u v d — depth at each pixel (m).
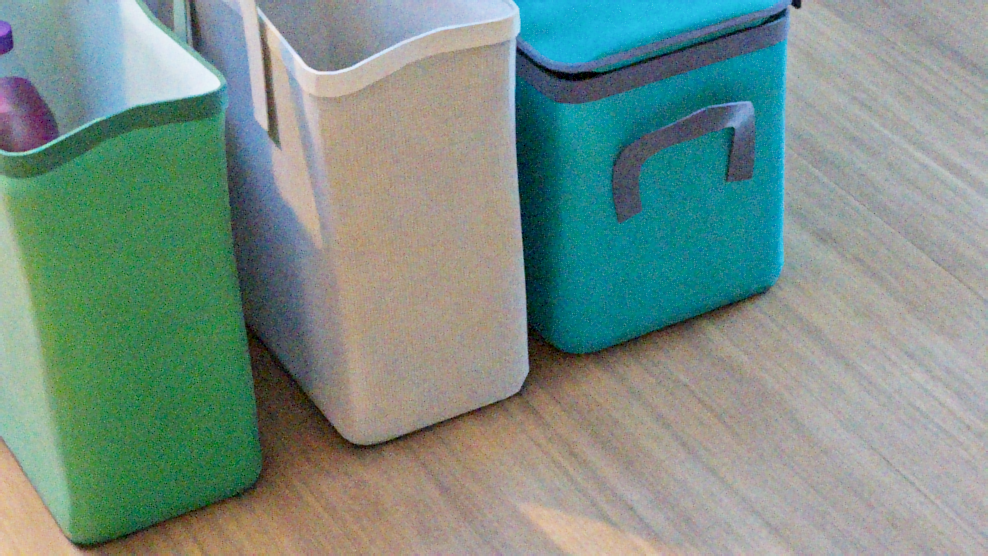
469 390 2.012
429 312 1.954
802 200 2.266
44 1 2.069
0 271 1.837
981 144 2.333
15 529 1.927
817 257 2.191
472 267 1.954
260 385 2.068
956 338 2.088
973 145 2.332
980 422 1.996
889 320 2.112
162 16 2.095
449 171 1.901
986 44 2.484
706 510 1.920
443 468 1.972
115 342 1.822
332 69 2.219
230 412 1.904
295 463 1.983
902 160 2.315
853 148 2.334
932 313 2.118
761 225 2.105
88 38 2.031
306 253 1.952
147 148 1.767
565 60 1.941
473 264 1.953
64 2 2.064
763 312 2.128
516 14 1.866
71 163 1.737
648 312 2.089
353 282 1.910
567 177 1.993
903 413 2.009
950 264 2.176
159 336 1.841
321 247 1.918
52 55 2.097
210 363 1.874
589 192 2.000
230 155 2.047
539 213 2.033
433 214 1.909
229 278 1.849
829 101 2.404
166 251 1.811
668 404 2.029
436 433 2.009
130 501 1.900
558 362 2.080
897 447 1.974
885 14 2.540
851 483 1.940
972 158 2.314
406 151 1.867
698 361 2.075
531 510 1.927
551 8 1.995
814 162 2.317
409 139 1.865
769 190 2.090
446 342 1.976
